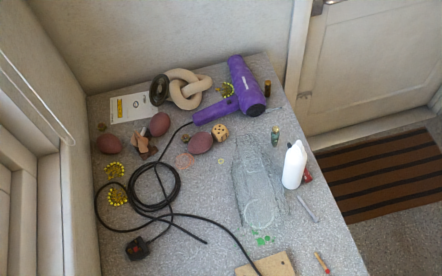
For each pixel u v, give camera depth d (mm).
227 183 1009
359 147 2042
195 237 930
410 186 1904
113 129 1129
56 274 706
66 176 816
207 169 1036
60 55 1056
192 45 1171
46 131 806
